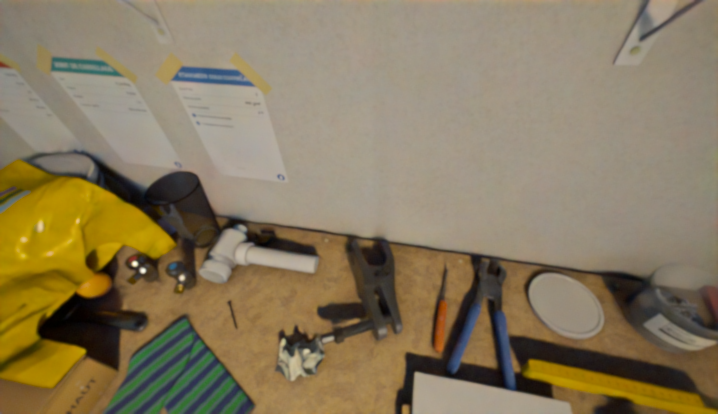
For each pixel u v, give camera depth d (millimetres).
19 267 481
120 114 515
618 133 363
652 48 297
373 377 432
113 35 410
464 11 306
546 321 473
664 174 389
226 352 461
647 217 442
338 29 344
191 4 359
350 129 440
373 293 481
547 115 365
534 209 476
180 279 513
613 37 297
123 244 555
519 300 508
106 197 533
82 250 518
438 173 465
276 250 555
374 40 345
